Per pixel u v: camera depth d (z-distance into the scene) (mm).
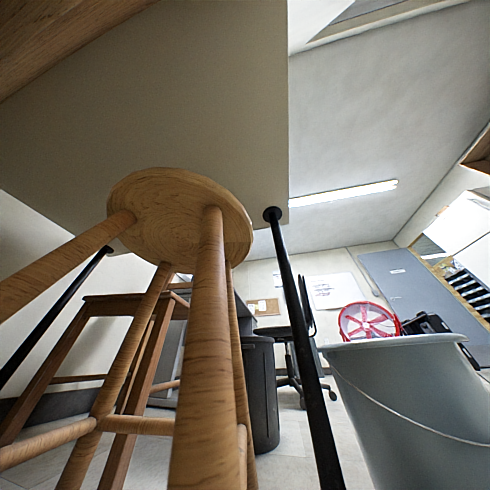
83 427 192
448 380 182
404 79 1270
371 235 3063
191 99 299
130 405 309
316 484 279
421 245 4786
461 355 205
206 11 212
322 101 1426
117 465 249
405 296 2280
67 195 474
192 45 240
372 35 1080
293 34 688
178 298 520
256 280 3385
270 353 574
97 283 780
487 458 140
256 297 3111
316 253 3462
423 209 2396
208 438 56
